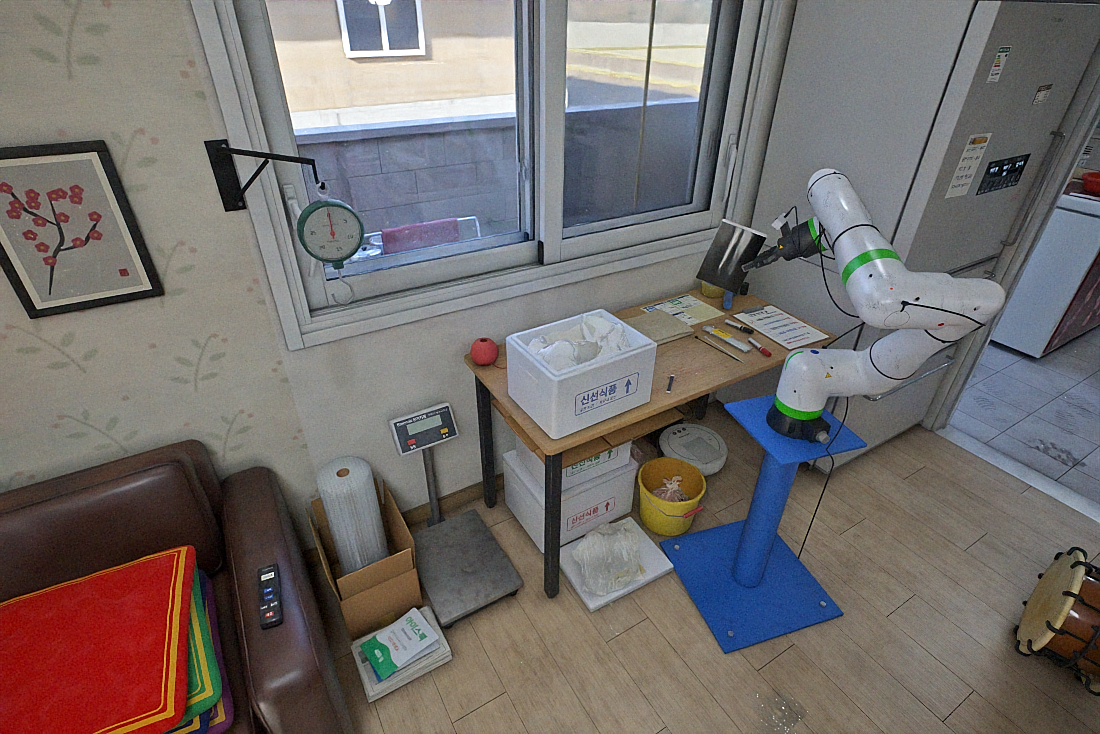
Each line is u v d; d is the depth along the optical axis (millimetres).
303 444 1868
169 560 1295
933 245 2010
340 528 1851
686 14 2115
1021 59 1738
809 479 2550
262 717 1208
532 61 1750
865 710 1710
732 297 2435
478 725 1662
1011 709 1718
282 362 1700
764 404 1790
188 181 1366
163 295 1452
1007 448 2748
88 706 1029
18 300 1304
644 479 2342
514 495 2273
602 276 2209
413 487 2212
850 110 1977
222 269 1496
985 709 1717
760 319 2258
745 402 1798
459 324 1967
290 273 1591
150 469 1416
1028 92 1854
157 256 1406
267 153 1302
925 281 1182
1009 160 2006
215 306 1529
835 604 2001
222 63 1286
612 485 2204
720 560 2154
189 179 1366
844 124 2008
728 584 2065
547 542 1867
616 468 2204
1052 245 3192
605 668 1810
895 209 1937
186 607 1211
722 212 2419
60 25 1134
